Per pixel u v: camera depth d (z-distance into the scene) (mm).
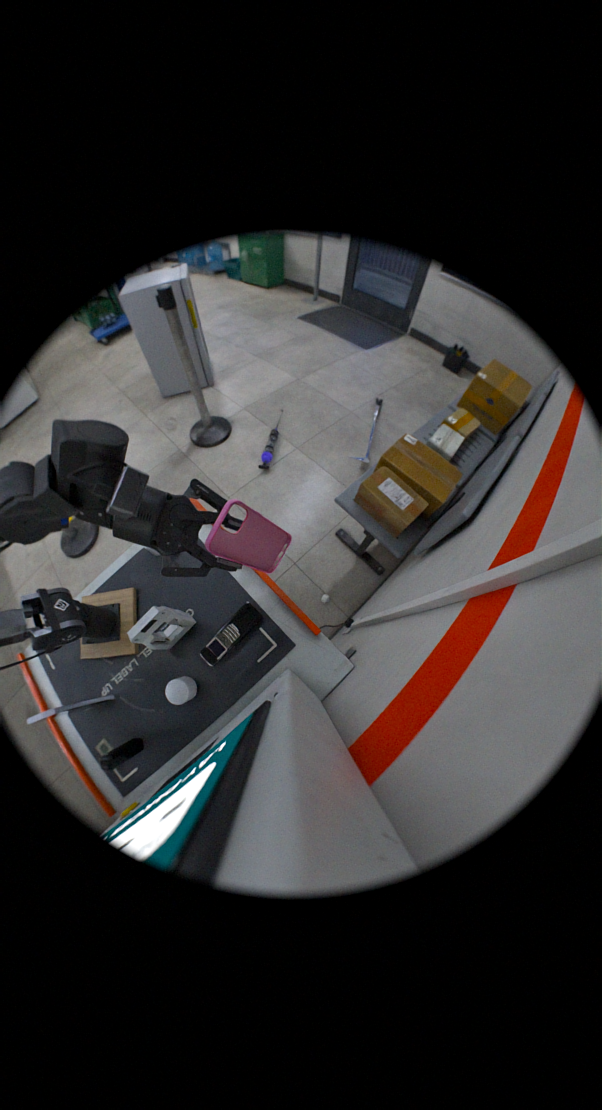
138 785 375
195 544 304
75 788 927
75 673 438
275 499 1499
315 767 102
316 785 84
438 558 625
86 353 2180
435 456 924
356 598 1319
